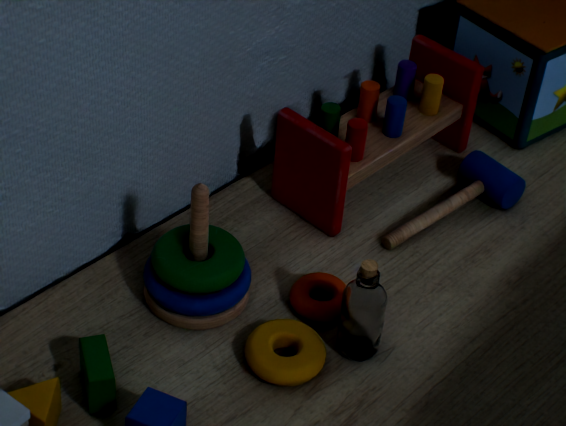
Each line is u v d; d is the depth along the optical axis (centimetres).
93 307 104.6
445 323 106.2
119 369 99.0
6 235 100.8
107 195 108.4
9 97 93.1
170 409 90.8
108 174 107.0
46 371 98.3
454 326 106.0
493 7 126.4
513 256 114.2
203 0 104.9
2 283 103.6
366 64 131.9
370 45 130.5
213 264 102.2
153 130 108.7
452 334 105.2
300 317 105.4
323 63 125.0
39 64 93.7
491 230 117.2
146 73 104.0
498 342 104.8
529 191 122.7
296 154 112.6
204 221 100.5
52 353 100.0
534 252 114.9
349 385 99.4
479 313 107.6
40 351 100.0
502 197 117.8
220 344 102.1
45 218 103.5
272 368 97.7
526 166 126.1
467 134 125.8
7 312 103.6
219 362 100.4
